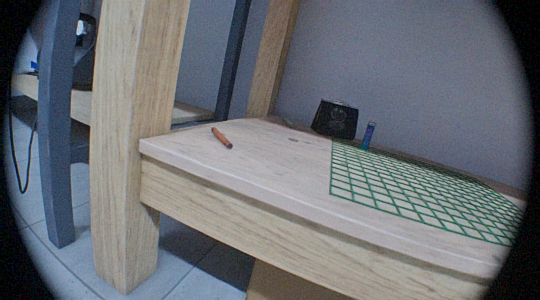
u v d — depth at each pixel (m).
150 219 0.320
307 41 0.715
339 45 0.687
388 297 0.203
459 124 0.613
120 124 0.246
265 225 0.232
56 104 0.288
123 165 0.254
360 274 0.208
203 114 0.724
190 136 0.315
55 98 0.284
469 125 0.604
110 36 0.232
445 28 0.585
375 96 0.678
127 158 0.253
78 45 0.642
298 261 0.227
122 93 0.238
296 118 0.765
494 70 0.557
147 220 0.315
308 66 0.727
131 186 0.270
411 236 0.187
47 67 0.266
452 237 0.198
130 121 0.243
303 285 0.315
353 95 0.697
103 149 0.262
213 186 0.245
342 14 0.669
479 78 0.575
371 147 0.563
